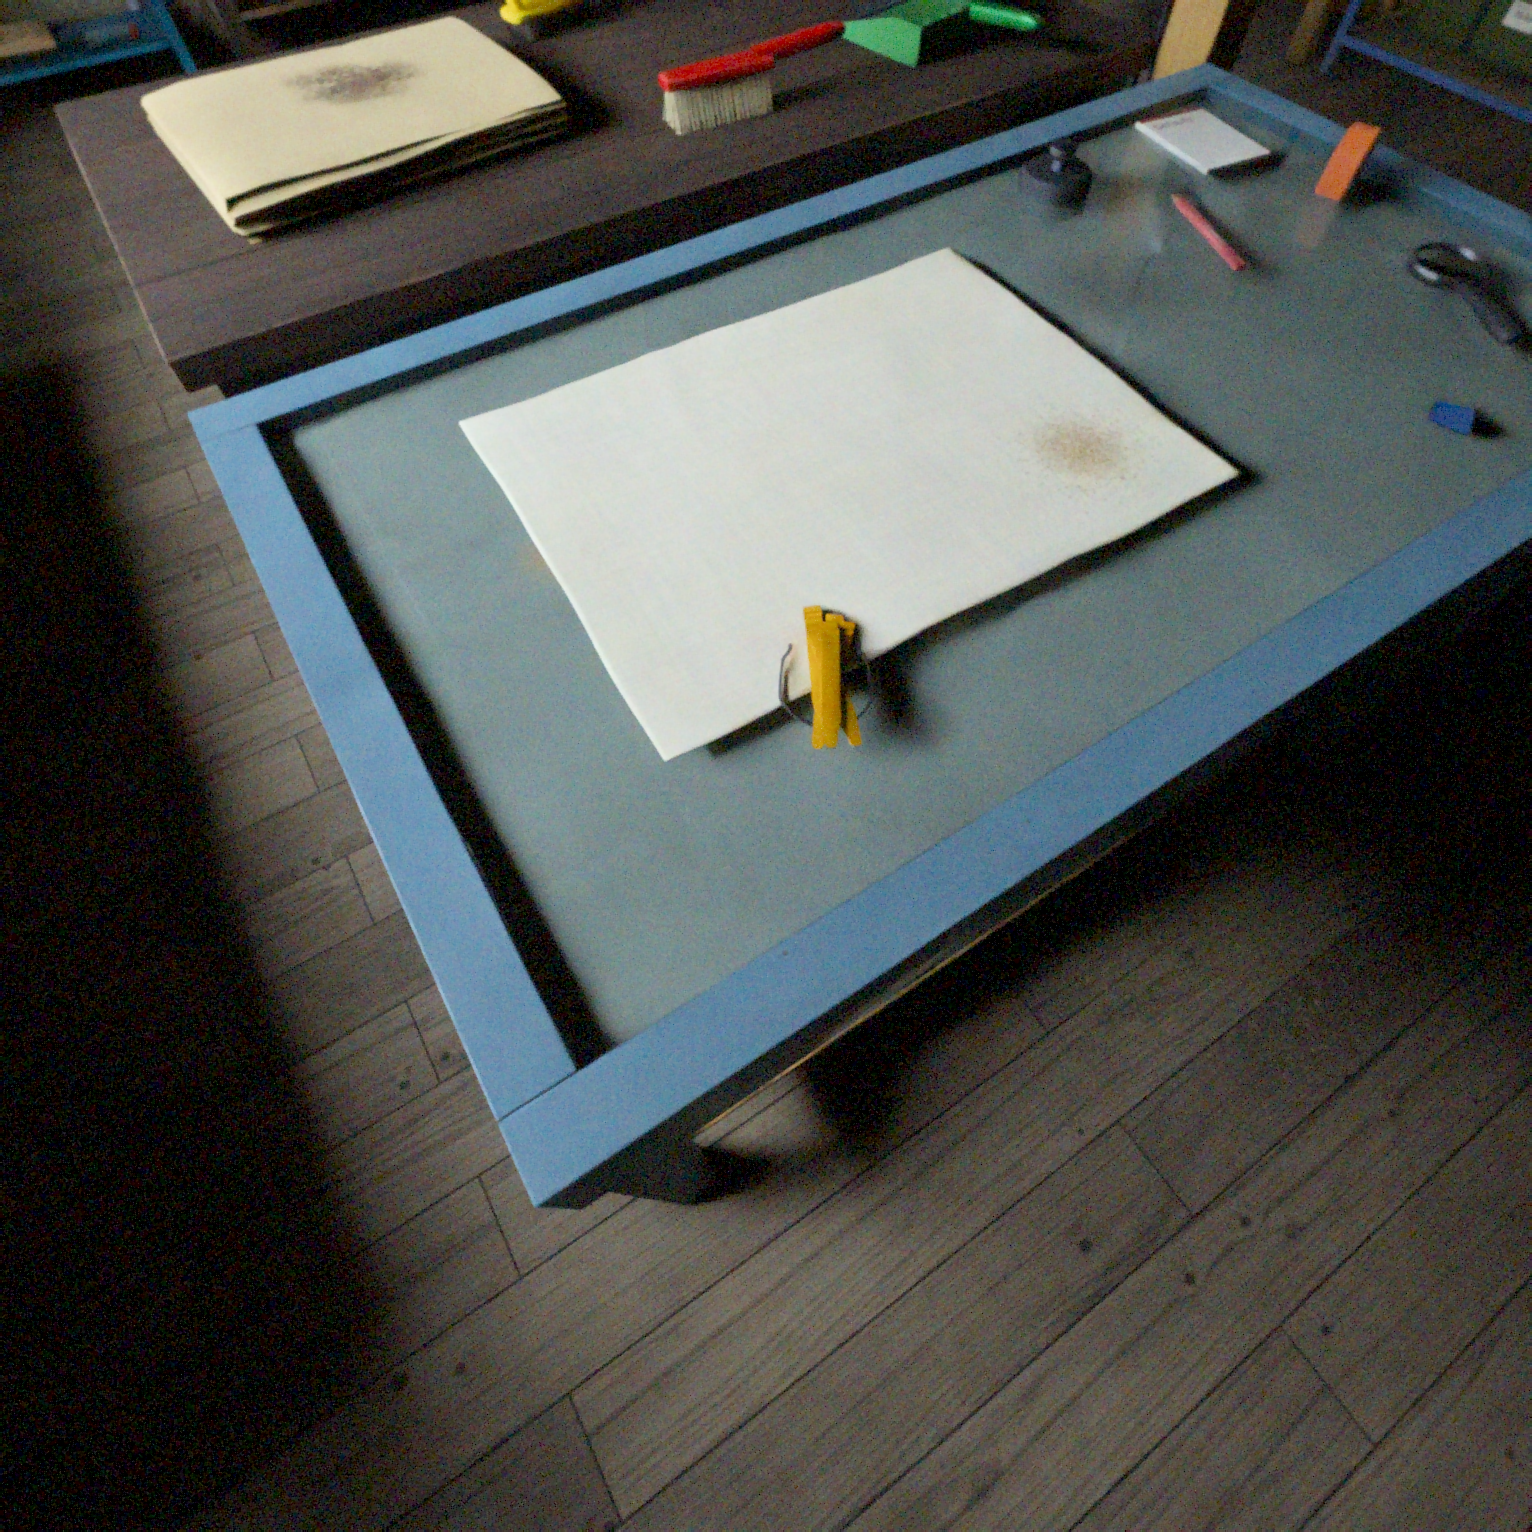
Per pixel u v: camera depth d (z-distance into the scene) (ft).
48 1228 3.961
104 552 6.213
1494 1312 3.767
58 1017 4.467
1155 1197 4.008
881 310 2.955
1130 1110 4.207
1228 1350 3.700
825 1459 3.514
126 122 3.715
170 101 3.437
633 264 3.115
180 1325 3.763
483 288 3.224
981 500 2.461
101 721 5.439
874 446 2.583
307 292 3.030
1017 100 3.939
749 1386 3.641
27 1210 4.000
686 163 3.504
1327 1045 4.365
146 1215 3.987
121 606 5.942
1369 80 10.158
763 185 3.548
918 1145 4.129
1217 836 4.983
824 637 2.148
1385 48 9.717
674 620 2.229
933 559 2.342
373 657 2.201
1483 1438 3.540
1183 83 3.870
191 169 3.320
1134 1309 3.779
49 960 4.626
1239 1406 3.599
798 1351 3.704
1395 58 9.624
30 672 5.646
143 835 5.017
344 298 3.010
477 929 1.797
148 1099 4.254
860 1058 4.342
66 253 8.304
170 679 5.611
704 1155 4.110
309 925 4.724
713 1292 3.819
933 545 2.370
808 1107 4.221
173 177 3.462
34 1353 3.712
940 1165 4.083
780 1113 4.207
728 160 3.516
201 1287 3.837
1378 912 4.736
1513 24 8.913
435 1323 3.763
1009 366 2.786
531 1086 1.633
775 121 3.694
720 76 3.544
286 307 2.983
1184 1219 3.960
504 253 3.171
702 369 2.787
